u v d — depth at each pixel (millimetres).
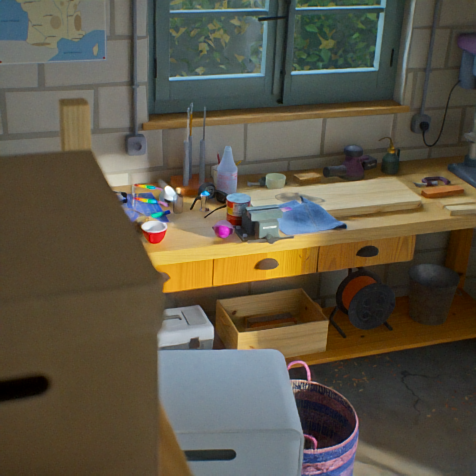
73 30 3301
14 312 814
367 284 3885
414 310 4062
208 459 2252
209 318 4098
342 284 3942
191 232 3258
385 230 3404
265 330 3652
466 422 3731
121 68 3435
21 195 1027
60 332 840
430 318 4033
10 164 1115
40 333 833
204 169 3590
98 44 3356
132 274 863
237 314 3929
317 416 3458
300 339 3738
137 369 895
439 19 3829
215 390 2361
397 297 4289
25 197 1022
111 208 1006
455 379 4022
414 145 4072
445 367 4108
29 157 1142
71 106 1384
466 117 4105
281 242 3261
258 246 3233
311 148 3886
